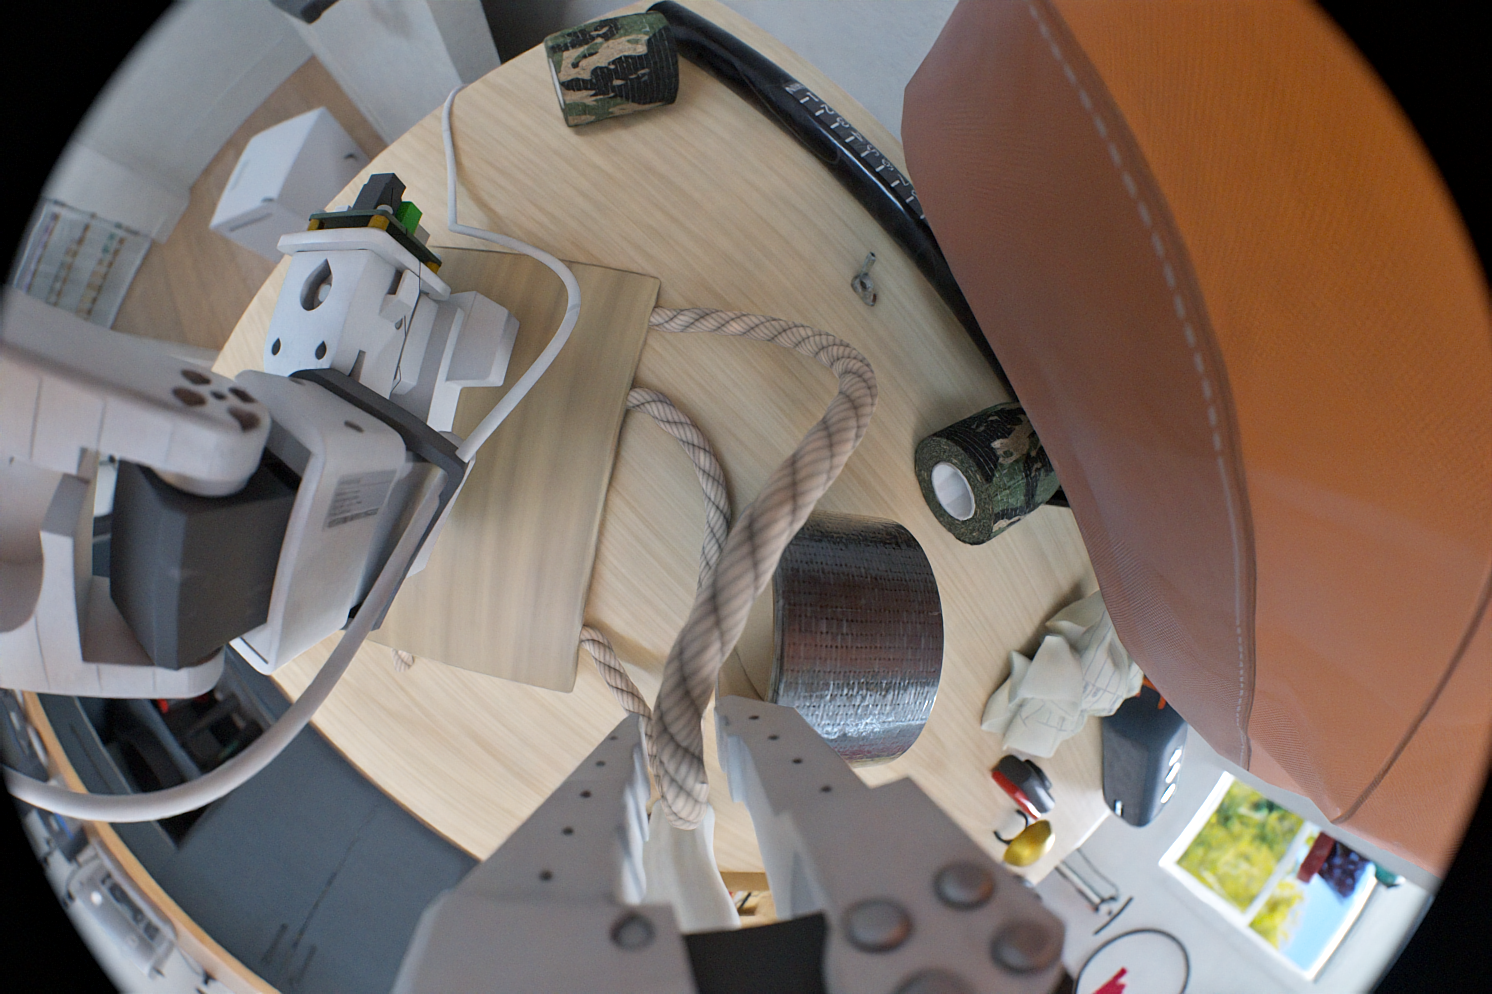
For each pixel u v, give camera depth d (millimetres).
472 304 131
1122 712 254
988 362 194
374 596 67
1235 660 50
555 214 155
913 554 129
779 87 138
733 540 80
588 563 170
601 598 186
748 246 175
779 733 82
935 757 241
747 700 99
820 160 161
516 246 127
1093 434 67
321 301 75
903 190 155
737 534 80
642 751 84
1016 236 52
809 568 116
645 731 158
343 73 277
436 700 176
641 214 163
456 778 183
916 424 203
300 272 67
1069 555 239
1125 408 51
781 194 173
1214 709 68
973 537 182
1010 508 162
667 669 80
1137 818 250
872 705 111
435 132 129
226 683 725
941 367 202
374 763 172
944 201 66
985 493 161
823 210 178
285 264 122
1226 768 270
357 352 84
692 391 181
